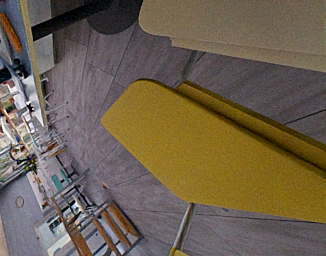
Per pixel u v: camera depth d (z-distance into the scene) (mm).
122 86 938
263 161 239
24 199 4908
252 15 184
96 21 855
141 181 1258
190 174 370
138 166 1193
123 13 691
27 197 4931
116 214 2150
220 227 792
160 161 439
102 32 861
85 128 1795
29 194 4983
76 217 3258
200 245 991
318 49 158
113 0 681
